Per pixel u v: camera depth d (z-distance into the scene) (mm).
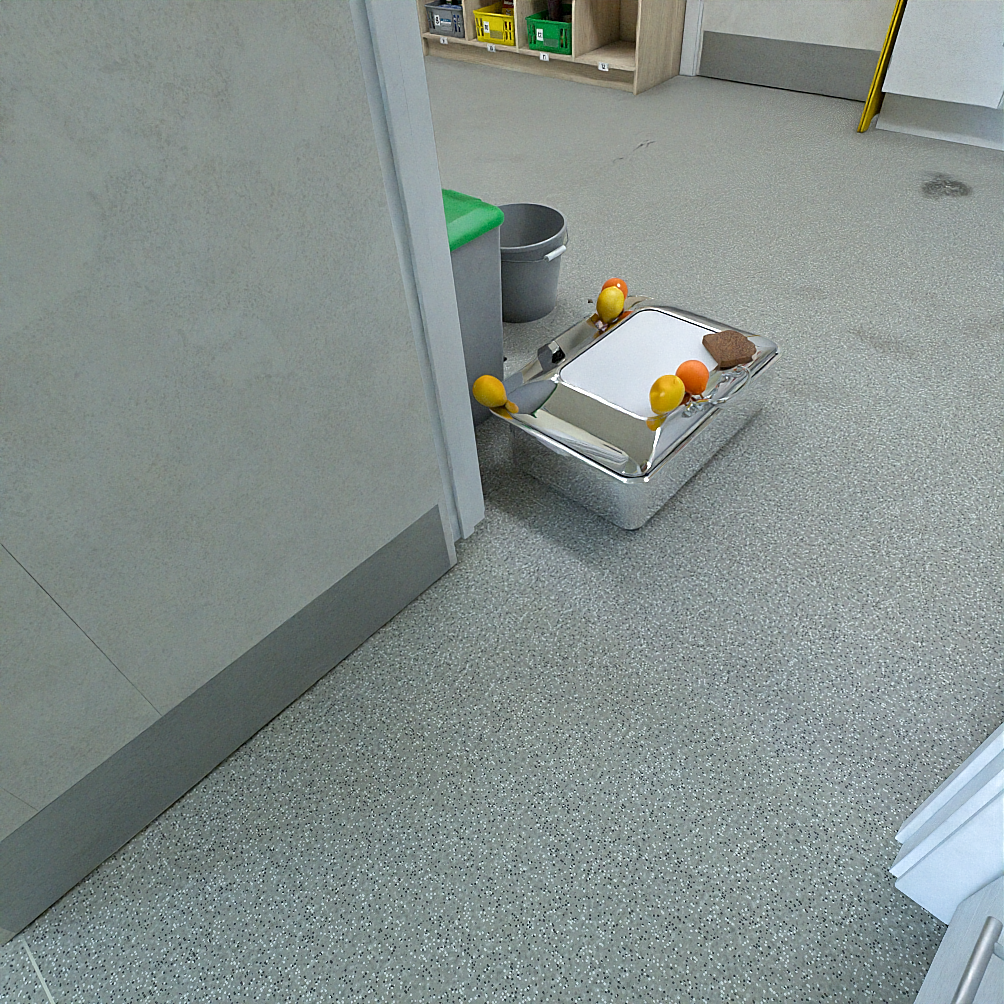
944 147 2657
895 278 2036
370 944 955
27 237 610
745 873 980
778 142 2817
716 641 1242
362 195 840
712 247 2250
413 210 955
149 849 1066
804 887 962
